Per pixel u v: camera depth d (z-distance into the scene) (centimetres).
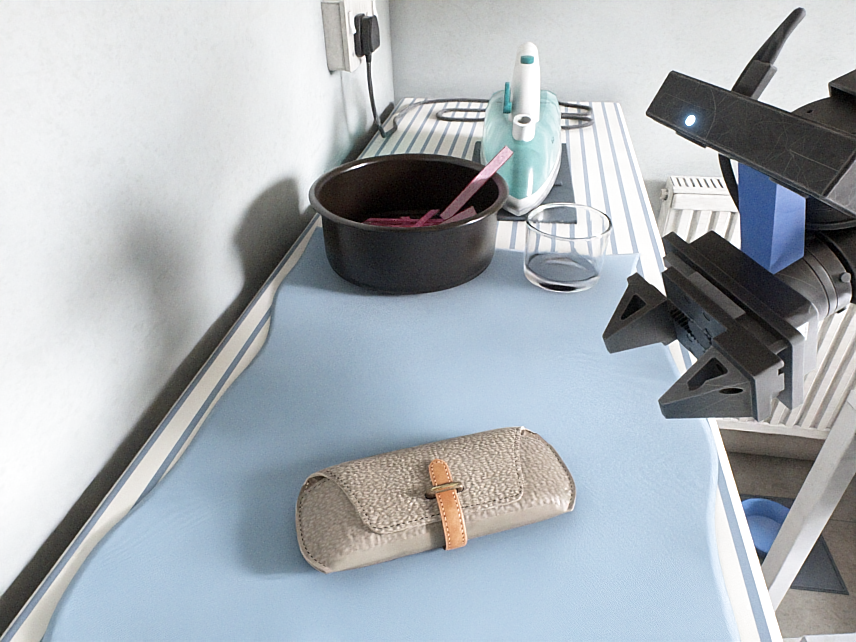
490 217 57.9
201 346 55.2
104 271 41.7
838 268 32.6
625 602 32.8
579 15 106.6
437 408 45.6
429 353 51.1
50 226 36.6
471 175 66.3
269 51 64.1
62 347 38.4
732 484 39.3
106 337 42.4
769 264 32.6
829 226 31.9
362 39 81.5
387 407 45.8
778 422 139.1
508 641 31.2
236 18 56.7
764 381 29.8
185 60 49.1
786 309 31.2
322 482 37.5
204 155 53.1
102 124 40.3
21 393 35.5
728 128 28.4
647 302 37.7
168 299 49.5
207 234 54.7
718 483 39.3
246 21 58.6
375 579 34.3
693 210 114.3
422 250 54.8
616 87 112.3
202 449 42.7
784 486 146.3
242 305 62.7
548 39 109.7
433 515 34.6
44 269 36.4
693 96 30.6
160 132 46.6
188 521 37.8
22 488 36.1
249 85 60.3
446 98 119.0
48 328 37.1
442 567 34.8
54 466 38.5
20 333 35.1
